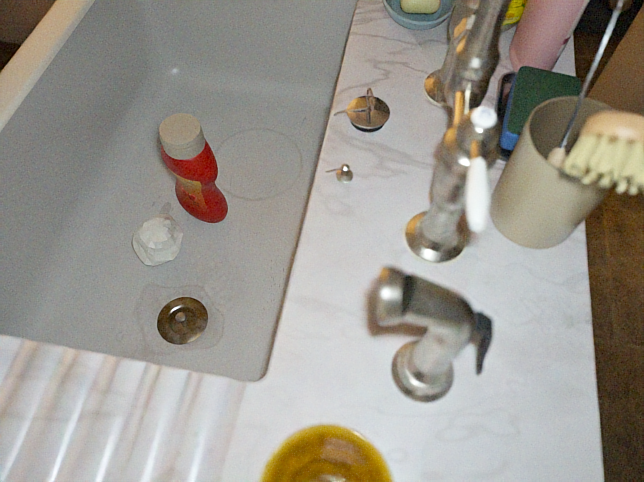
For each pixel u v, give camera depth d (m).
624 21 1.946
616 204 1.639
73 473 0.402
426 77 0.608
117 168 0.833
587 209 0.439
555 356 0.448
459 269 0.488
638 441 1.296
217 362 0.694
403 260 0.491
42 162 0.686
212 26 0.853
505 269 0.488
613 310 1.465
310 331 0.456
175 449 0.412
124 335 0.712
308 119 0.901
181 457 0.405
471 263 0.491
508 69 0.618
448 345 0.341
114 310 0.728
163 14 0.851
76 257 0.759
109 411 0.421
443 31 0.649
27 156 0.658
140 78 0.877
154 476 0.399
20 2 1.791
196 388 0.435
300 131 0.888
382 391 0.431
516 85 0.555
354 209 0.519
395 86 0.602
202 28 0.860
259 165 0.854
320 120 0.900
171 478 0.398
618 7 0.401
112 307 0.730
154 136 0.877
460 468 0.404
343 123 0.574
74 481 0.396
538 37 0.559
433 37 0.643
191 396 0.433
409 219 0.513
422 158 0.551
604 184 0.325
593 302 1.475
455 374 0.439
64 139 0.719
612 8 1.970
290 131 0.888
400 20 0.629
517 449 0.411
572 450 0.412
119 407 0.423
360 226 0.509
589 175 0.327
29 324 0.701
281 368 0.440
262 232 0.793
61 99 0.698
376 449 0.354
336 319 0.462
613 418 1.322
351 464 0.373
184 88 0.931
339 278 0.481
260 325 0.718
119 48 0.802
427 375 0.402
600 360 1.394
